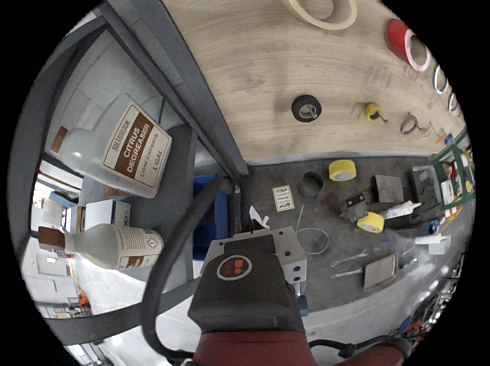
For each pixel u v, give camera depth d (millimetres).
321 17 81
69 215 365
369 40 79
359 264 478
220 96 281
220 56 184
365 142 422
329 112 314
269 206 654
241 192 701
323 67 189
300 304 375
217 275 81
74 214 319
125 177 233
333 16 62
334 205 586
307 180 642
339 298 456
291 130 405
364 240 503
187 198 326
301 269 133
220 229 591
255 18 110
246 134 425
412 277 744
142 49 137
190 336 1274
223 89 263
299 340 53
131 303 1572
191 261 301
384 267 417
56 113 131
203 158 629
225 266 87
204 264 159
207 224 747
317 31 114
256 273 78
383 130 328
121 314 94
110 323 70
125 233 205
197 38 140
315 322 1063
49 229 59
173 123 395
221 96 281
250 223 253
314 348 913
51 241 57
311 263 544
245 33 140
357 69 163
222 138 425
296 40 144
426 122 172
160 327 1372
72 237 105
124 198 372
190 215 52
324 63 179
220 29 129
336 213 574
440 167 363
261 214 653
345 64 164
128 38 92
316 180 628
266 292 64
